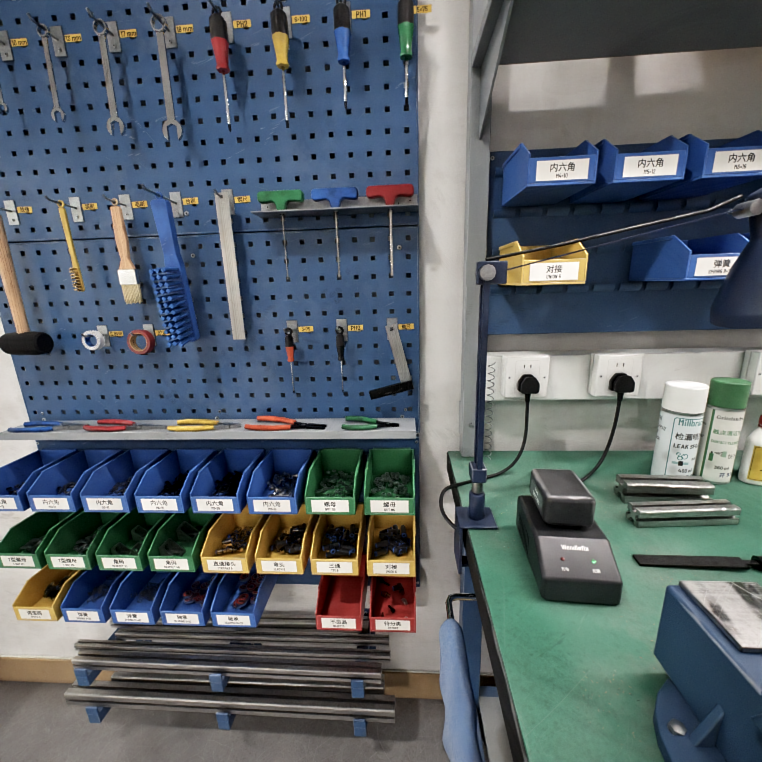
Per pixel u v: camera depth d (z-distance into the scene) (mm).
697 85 707
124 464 925
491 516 629
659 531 586
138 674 1011
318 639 982
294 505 775
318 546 868
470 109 690
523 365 752
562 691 360
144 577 989
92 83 751
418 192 763
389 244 792
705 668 303
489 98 618
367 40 722
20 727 1083
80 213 813
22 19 730
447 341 858
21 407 969
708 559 513
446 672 545
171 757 1002
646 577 496
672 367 768
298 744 1022
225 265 795
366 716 916
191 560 826
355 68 716
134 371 901
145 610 872
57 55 740
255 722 1077
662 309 773
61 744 1039
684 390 670
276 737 1039
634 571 507
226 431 834
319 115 740
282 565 814
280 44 671
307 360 867
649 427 879
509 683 369
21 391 933
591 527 503
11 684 1206
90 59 740
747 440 708
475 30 658
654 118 725
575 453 865
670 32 593
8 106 771
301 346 860
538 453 871
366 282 815
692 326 778
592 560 462
